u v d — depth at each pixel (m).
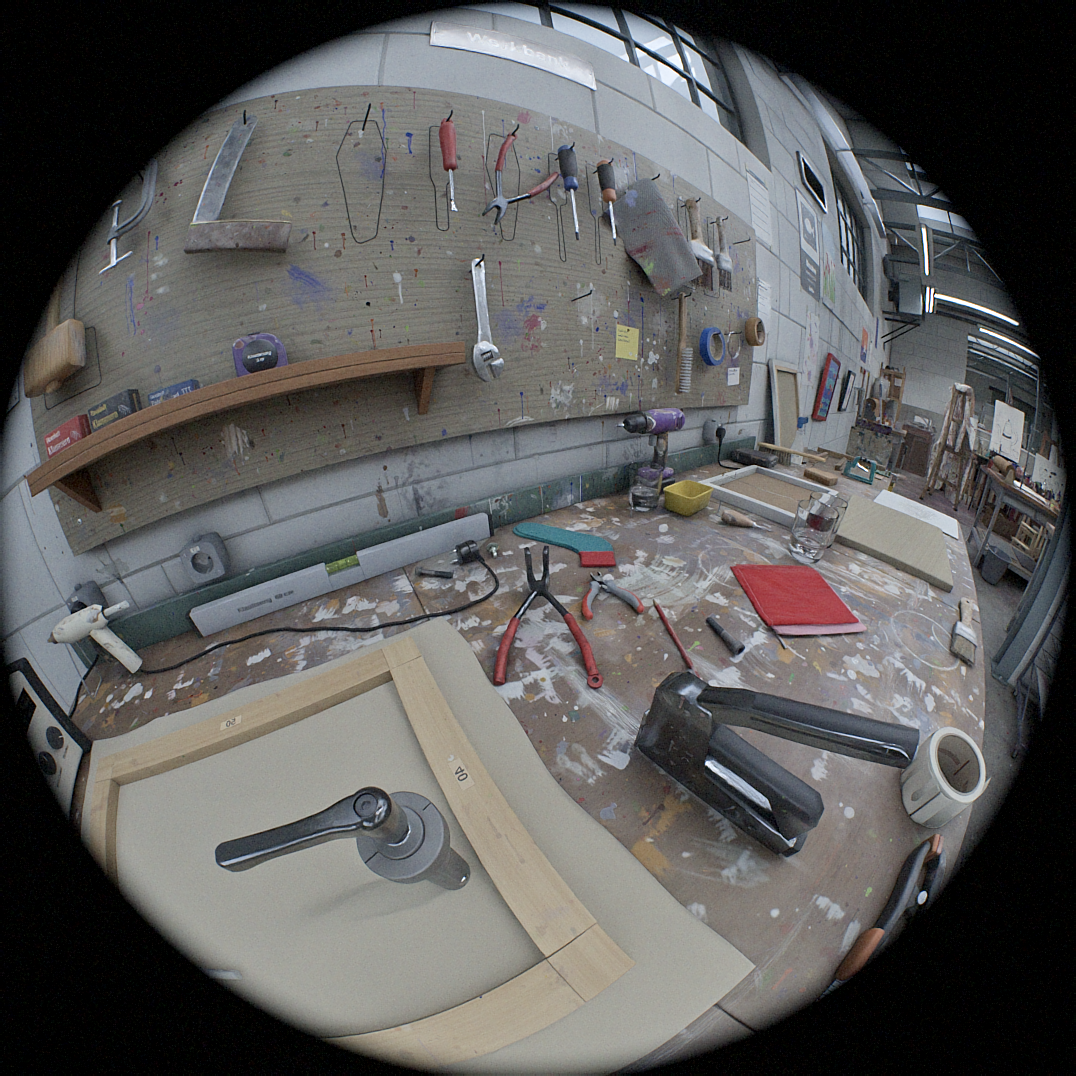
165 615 0.390
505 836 0.201
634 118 0.448
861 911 0.088
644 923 0.144
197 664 0.361
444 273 0.445
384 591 0.527
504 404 0.602
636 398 0.773
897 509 0.691
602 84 0.369
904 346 3.587
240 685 0.339
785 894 0.133
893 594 0.403
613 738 0.290
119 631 0.337
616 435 0.831
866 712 0.249
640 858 0.189
